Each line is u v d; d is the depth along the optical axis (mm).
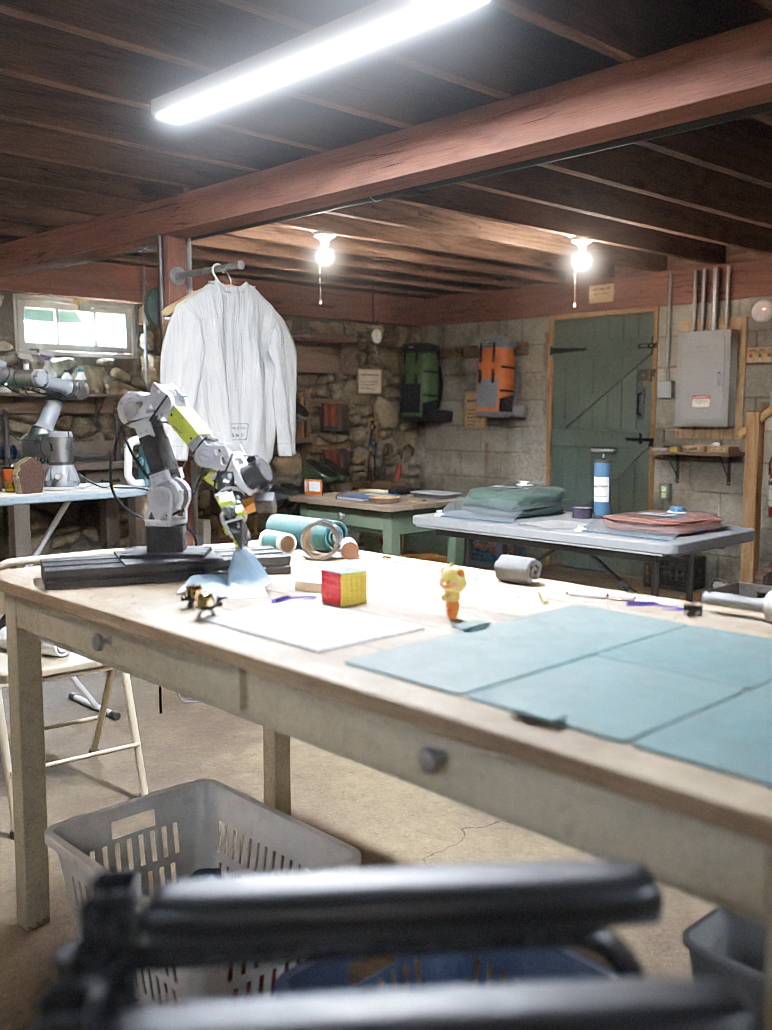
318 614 1717
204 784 2374
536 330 7195
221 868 2524
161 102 2804
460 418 7804
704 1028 593
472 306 7620
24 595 2012
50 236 4938
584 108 2635
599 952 764
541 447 7244
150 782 3099
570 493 7107
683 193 4244
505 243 5308
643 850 1027
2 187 4213
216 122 3062
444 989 616
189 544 4409
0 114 3001
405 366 7736
